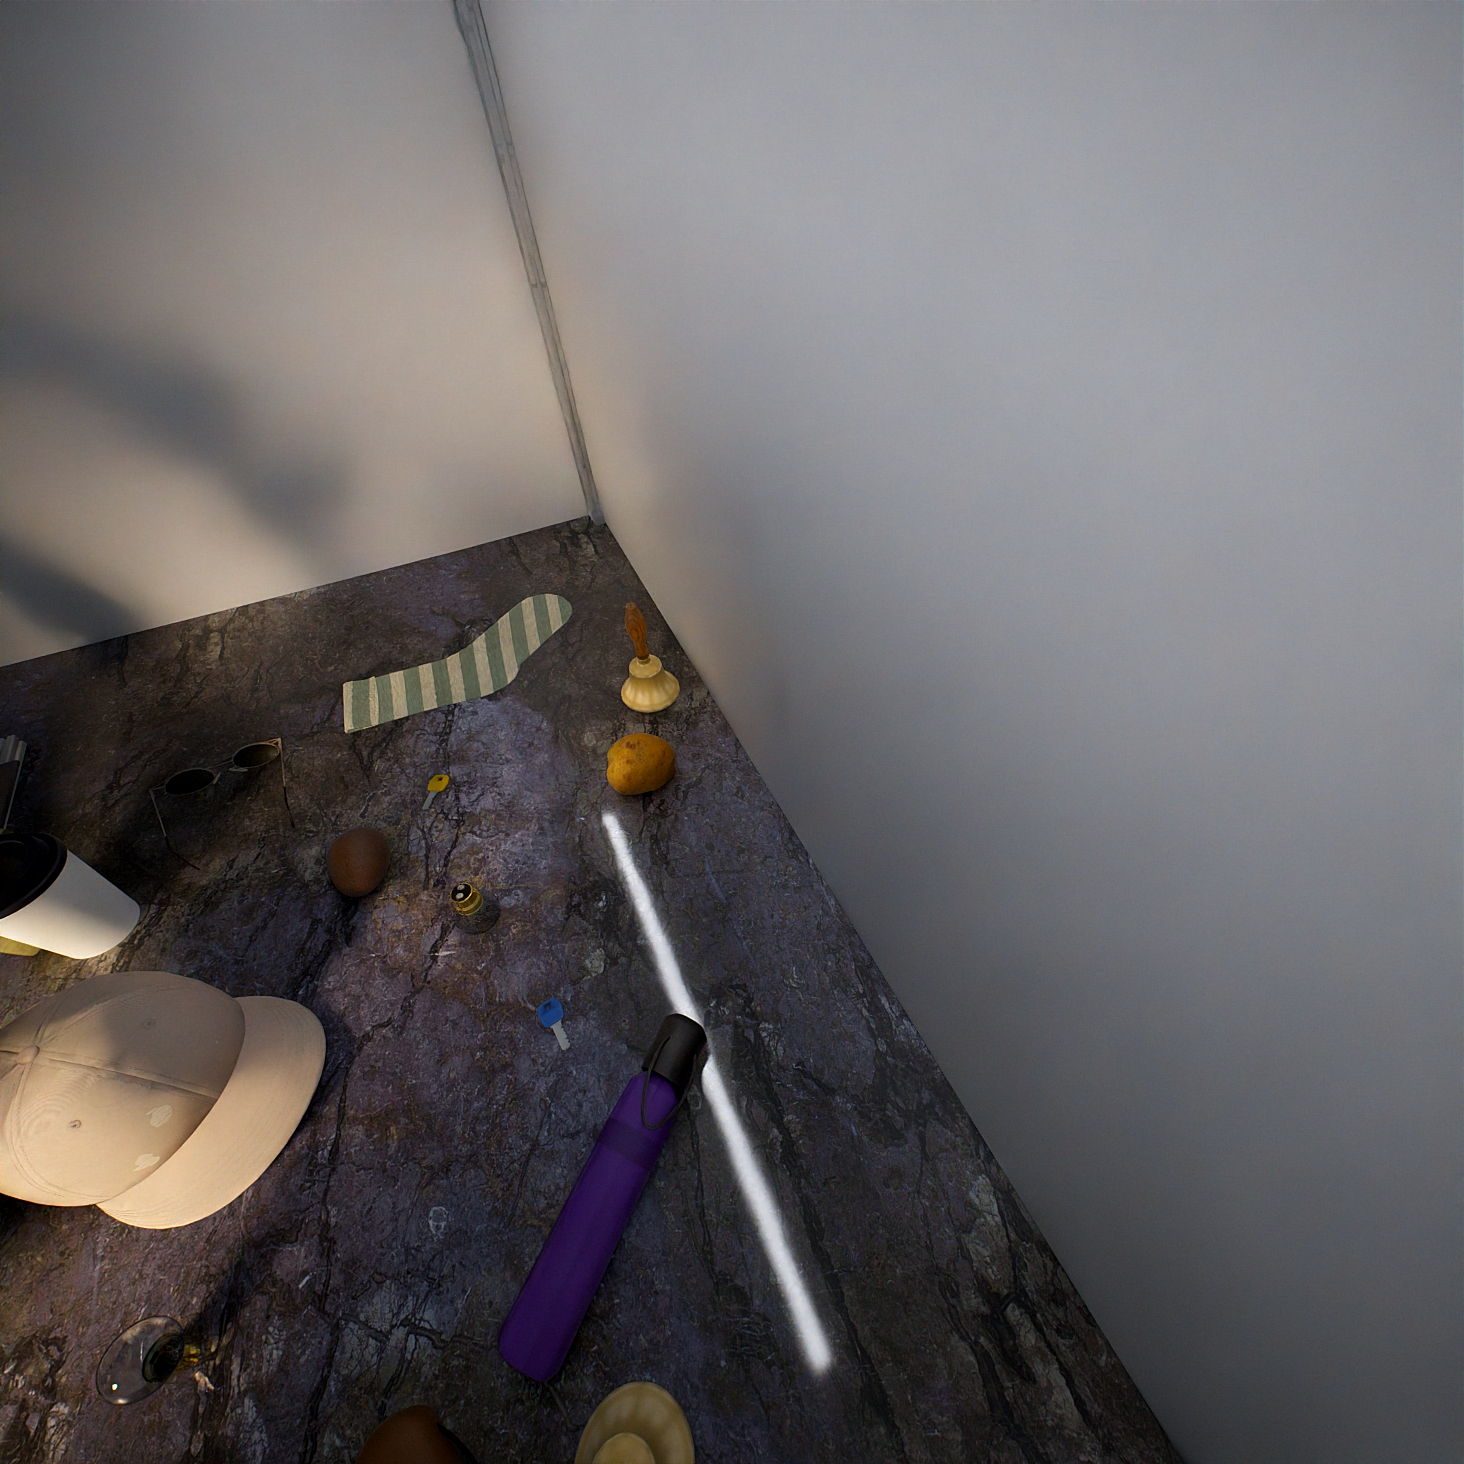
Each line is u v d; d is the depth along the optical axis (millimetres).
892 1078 622
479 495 1120
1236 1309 355
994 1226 555
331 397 947
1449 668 175
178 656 1017
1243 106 173
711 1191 574
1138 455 227
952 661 363
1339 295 169
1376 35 149
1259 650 214
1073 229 222
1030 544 283
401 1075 641
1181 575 228
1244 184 178
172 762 890
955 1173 577
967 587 330
